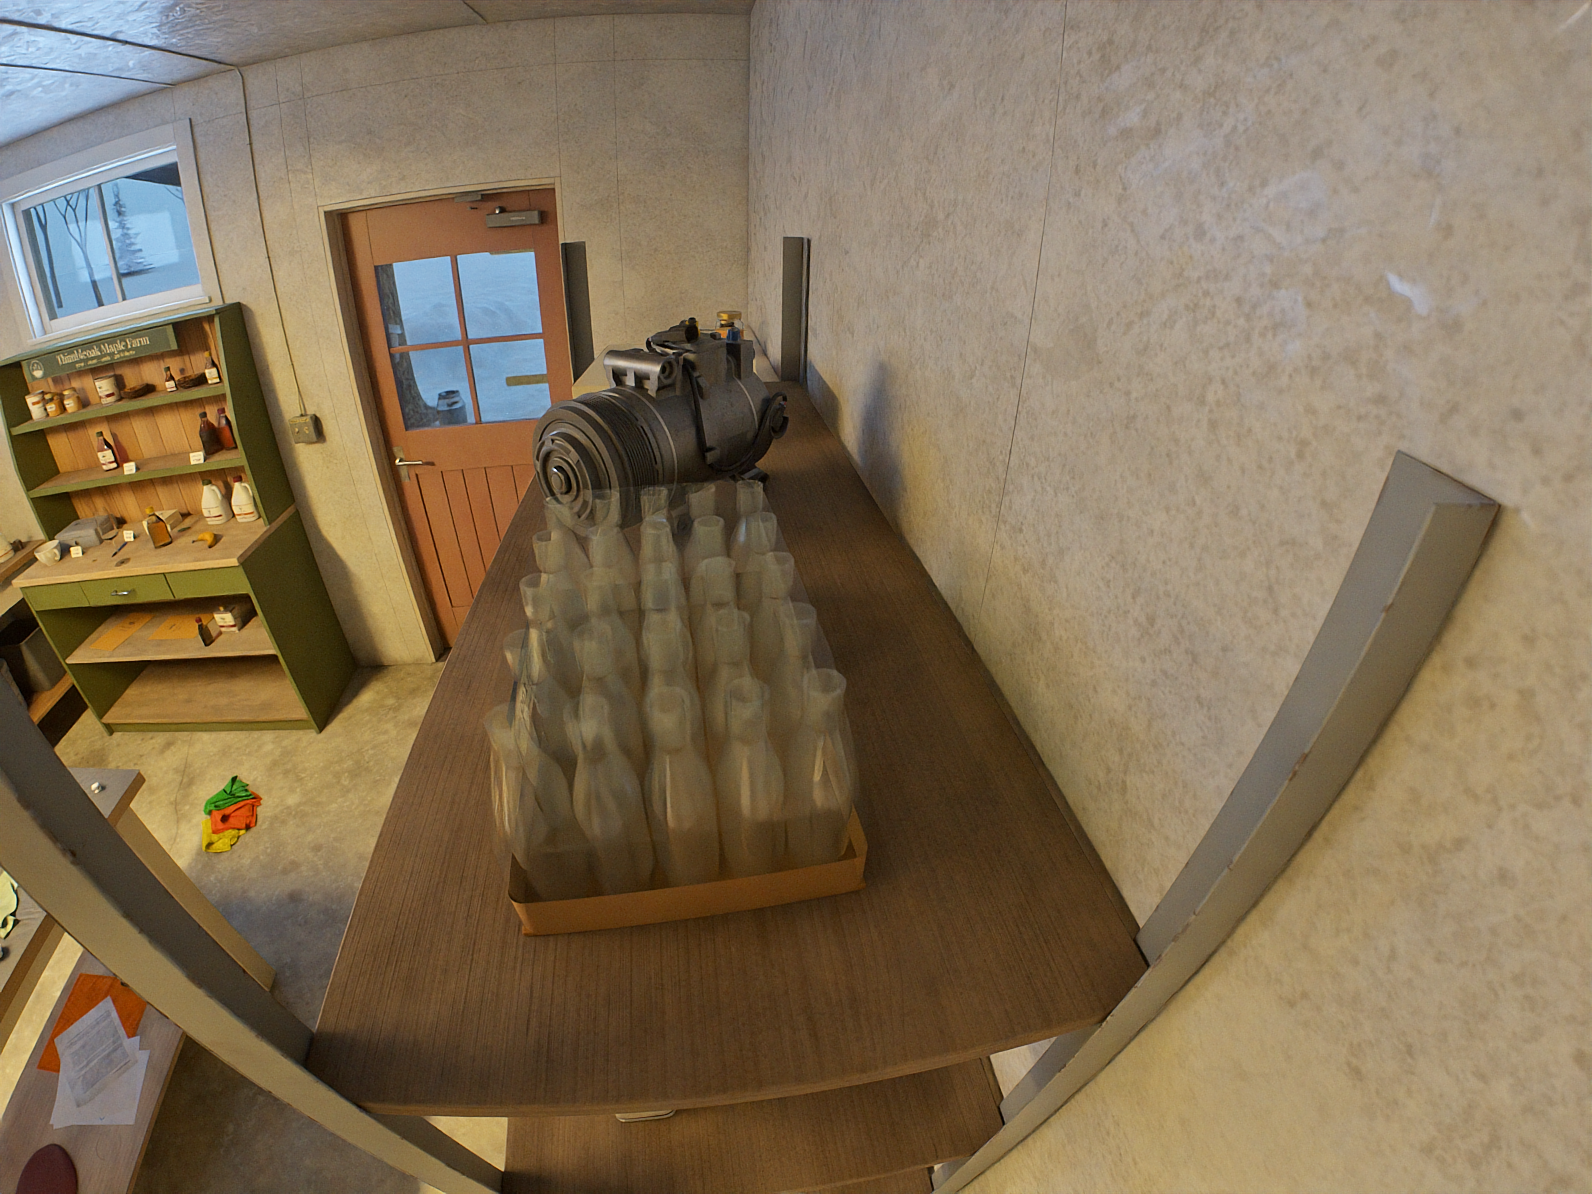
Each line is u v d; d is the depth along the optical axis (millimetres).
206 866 1802
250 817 2000
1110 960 301
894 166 633
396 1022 255
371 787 2230
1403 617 146
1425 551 134
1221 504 259
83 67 1025
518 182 1954
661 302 2275
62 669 2226
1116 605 344
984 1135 457
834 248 932
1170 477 291
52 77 992
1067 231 349
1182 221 256
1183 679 291
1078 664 386
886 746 440
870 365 797
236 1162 1059
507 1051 253
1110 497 342
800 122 1111
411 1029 254
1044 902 334
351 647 2778
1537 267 114
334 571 2566
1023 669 459
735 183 2095
